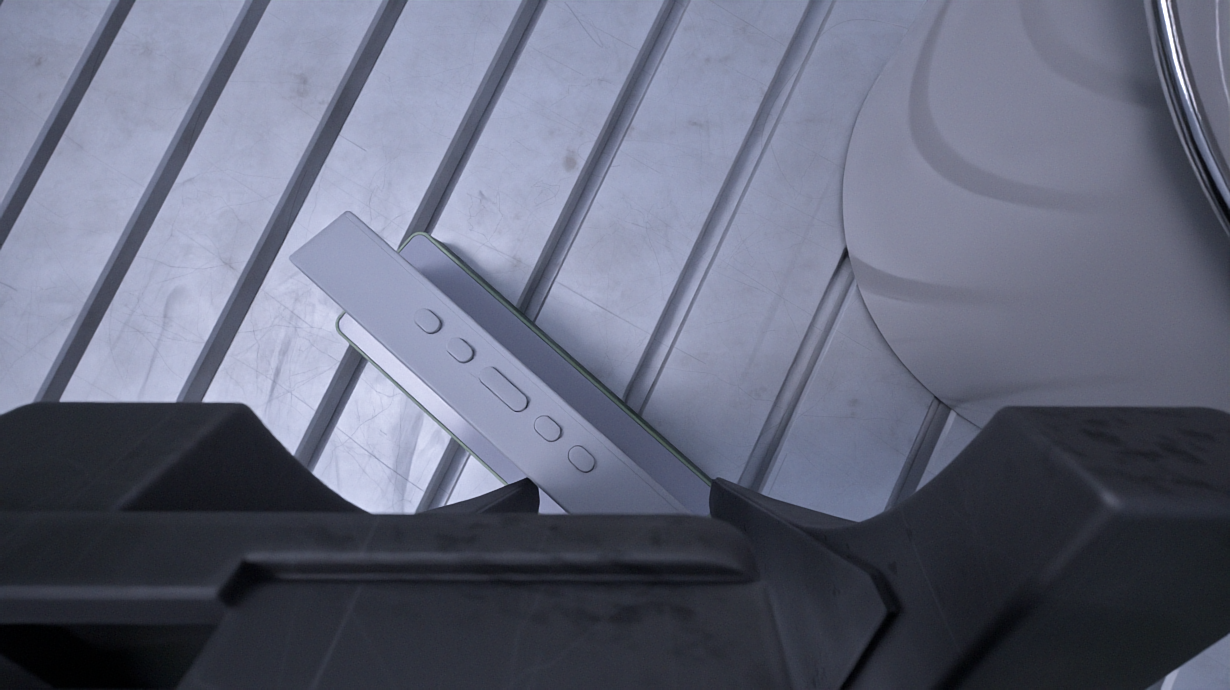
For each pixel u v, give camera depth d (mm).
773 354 199
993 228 113
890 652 55
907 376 197
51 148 221
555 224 206
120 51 217
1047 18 89
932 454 196
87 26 219
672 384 200
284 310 207
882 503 194
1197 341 82
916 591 50
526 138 209
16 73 218
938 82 126
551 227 206
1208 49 65
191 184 212
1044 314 110
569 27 211
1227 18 62
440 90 211
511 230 206
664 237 204
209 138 213
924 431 207
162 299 209
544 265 213
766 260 202
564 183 207
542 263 209
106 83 216
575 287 204
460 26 213
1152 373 95
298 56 214
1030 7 93
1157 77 72
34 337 210
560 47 211
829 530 70
